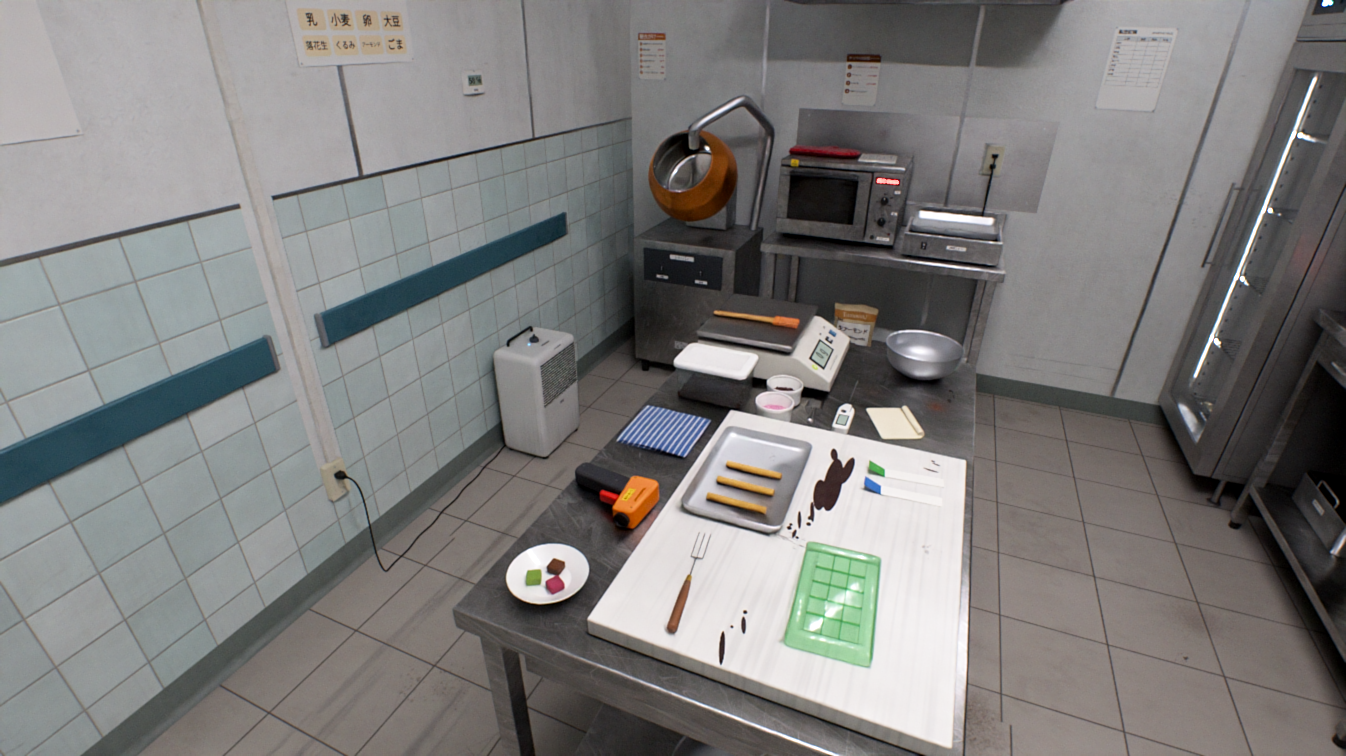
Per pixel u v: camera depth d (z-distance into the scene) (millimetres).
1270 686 1730
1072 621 1944
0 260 1162
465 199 2314
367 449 2108
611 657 836
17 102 1140
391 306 2063
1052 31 2504
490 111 2348
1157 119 2488
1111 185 2644
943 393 1470
